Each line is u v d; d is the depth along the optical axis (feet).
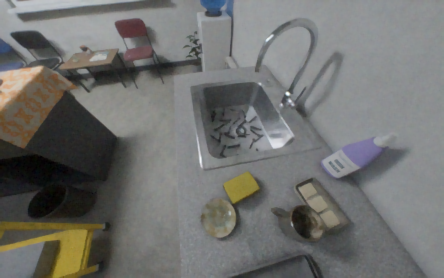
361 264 1.120
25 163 3.761
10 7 5.381
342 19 1.364
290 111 2.161
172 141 5.447
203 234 1.275
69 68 6.132
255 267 1.085
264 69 2.896
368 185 1.395
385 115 1.171
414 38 0.937
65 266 2.789
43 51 6.776
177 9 6.521
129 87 7.588
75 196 3.576
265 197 1.452
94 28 6.475
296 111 2.152
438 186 0.941
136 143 5.424
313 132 1.928
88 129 4.203
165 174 4.676
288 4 2.030
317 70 1.764
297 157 1.711
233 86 2.649
